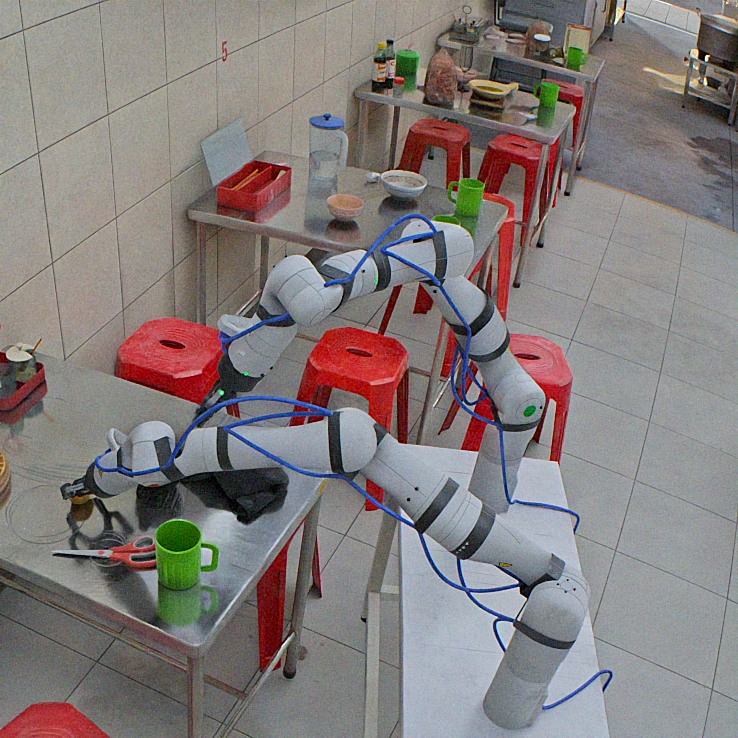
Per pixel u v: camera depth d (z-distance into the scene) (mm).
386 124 3843
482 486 1740
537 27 3764
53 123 1912
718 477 2704
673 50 7093
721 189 4418
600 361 3169
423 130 3728
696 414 2934
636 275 3627
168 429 1374
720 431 2865
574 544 1715
